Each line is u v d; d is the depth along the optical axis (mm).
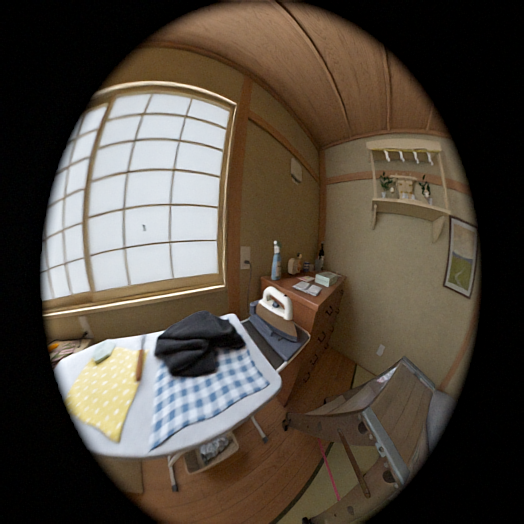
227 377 211
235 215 542
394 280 527
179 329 280
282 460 275
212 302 564
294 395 705
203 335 268
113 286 209
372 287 737
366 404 206
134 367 124
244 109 365
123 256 239
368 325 764
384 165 391
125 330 243
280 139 579
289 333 349
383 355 565
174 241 400
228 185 474
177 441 61
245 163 502
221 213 512
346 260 979
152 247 340
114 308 192
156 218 326
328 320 694
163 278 401
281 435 427
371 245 715
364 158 546
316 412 389
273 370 240
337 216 997
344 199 881
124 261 246
